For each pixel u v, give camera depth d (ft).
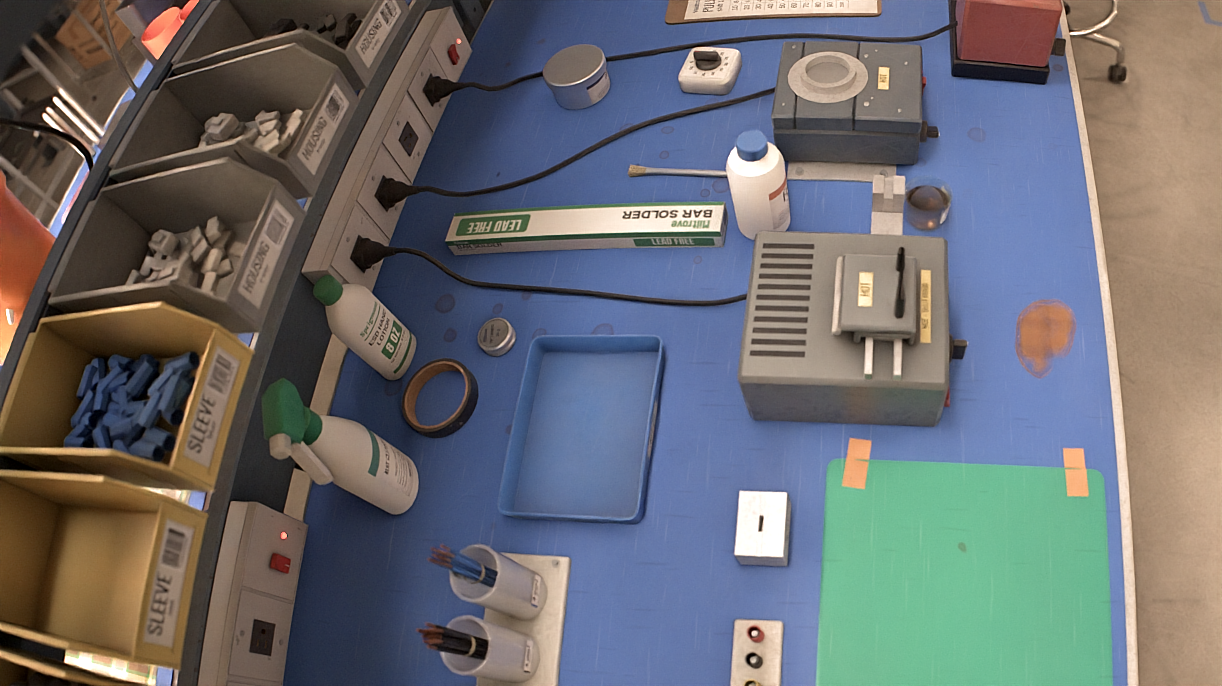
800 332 2.215
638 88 2.944
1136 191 6.387
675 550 2.338
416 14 2.666
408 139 2.605
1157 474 5.548
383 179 2.487
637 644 2.244
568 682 2.198
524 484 2.372
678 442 2.448
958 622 2.294
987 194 2.801
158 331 1.218
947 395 2.367
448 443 2.420
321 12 1.633
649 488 2.397
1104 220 6.260
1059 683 2.246
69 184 6.432
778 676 2.197
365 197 2.394
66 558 1.172
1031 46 2.799
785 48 2.673
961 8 2.755
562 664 2.214
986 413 2.515
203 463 1.223
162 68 1.380
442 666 2.189
